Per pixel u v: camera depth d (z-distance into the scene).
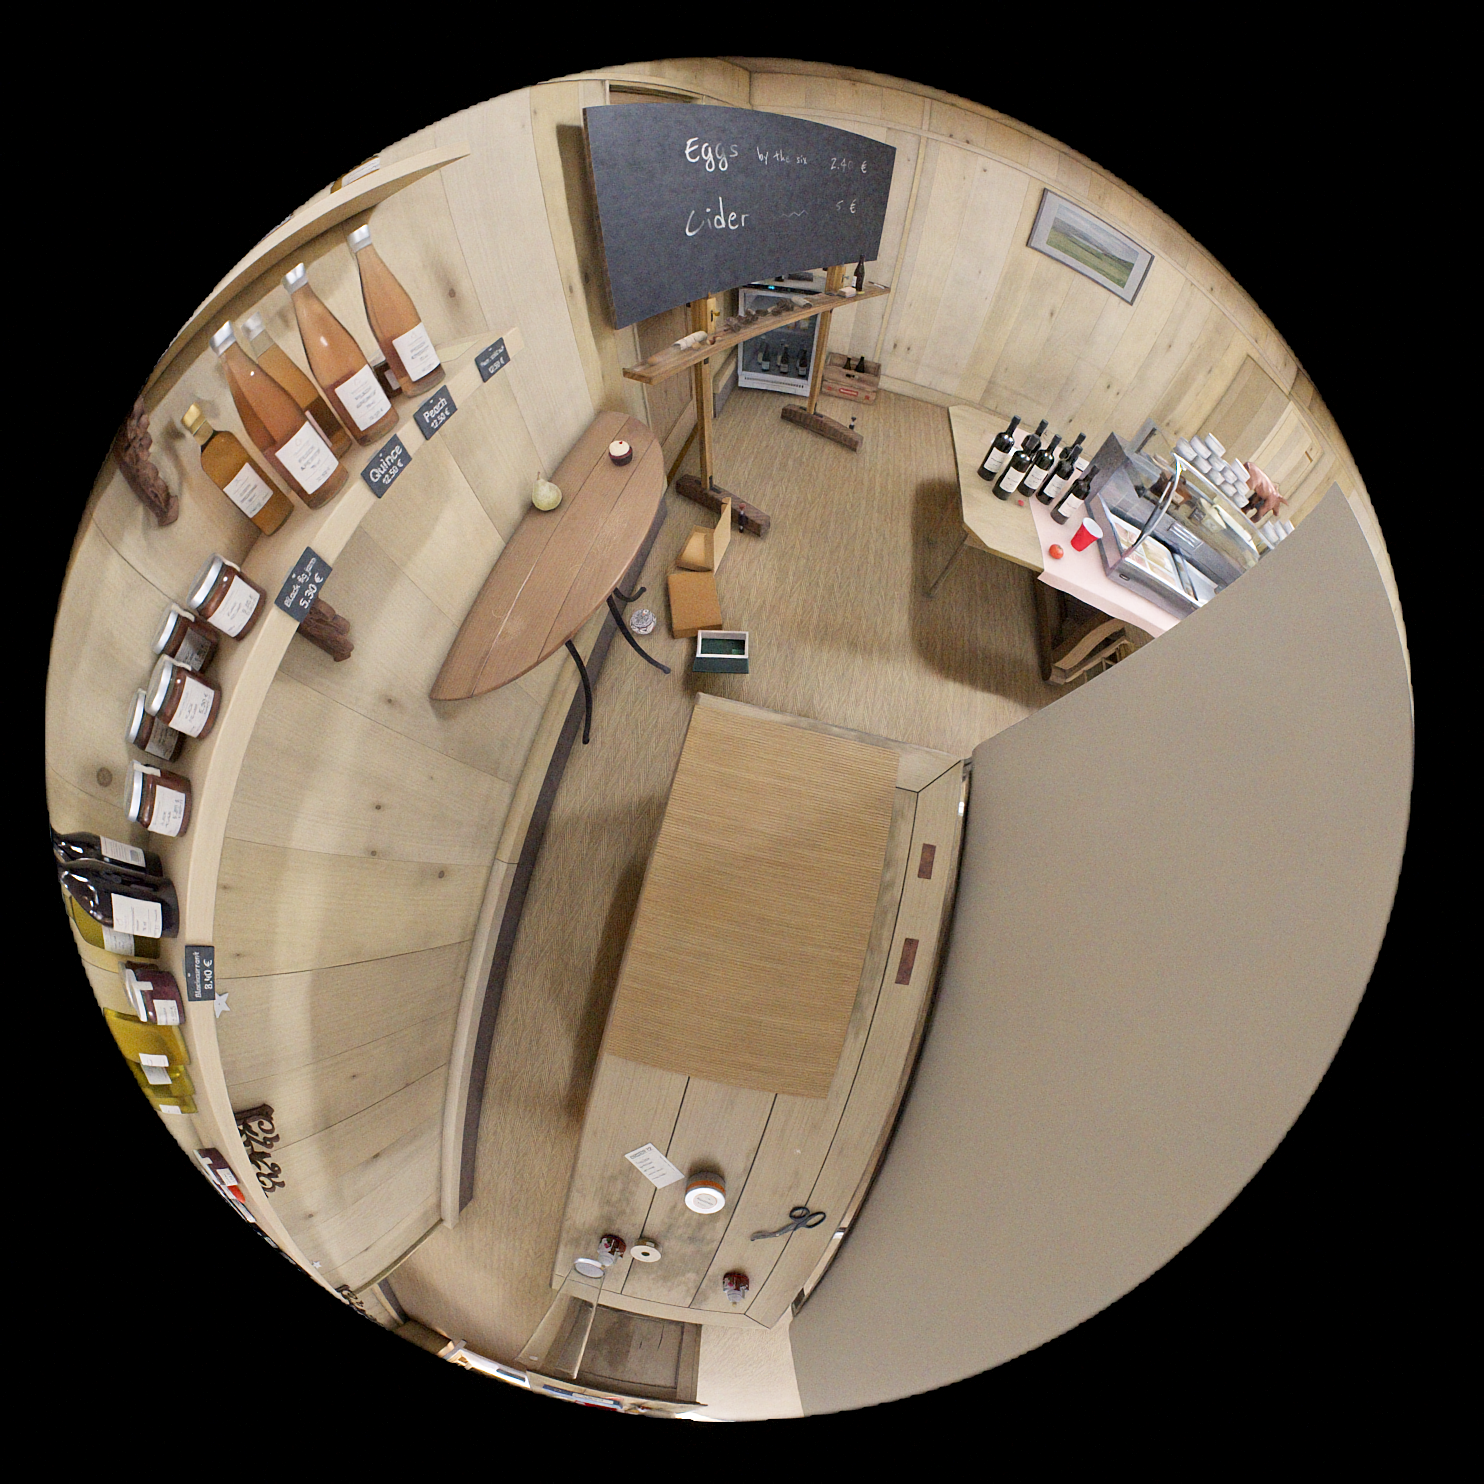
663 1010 0.752
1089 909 0.469
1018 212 0.823
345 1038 0.635
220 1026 0.286
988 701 1.816
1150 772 0.414
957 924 0.836
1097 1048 0.344
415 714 0.854
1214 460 0.654
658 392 1.740
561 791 1.691
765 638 1.899
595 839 1.635
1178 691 0.378
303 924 0.560
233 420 0.213
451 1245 0.903
